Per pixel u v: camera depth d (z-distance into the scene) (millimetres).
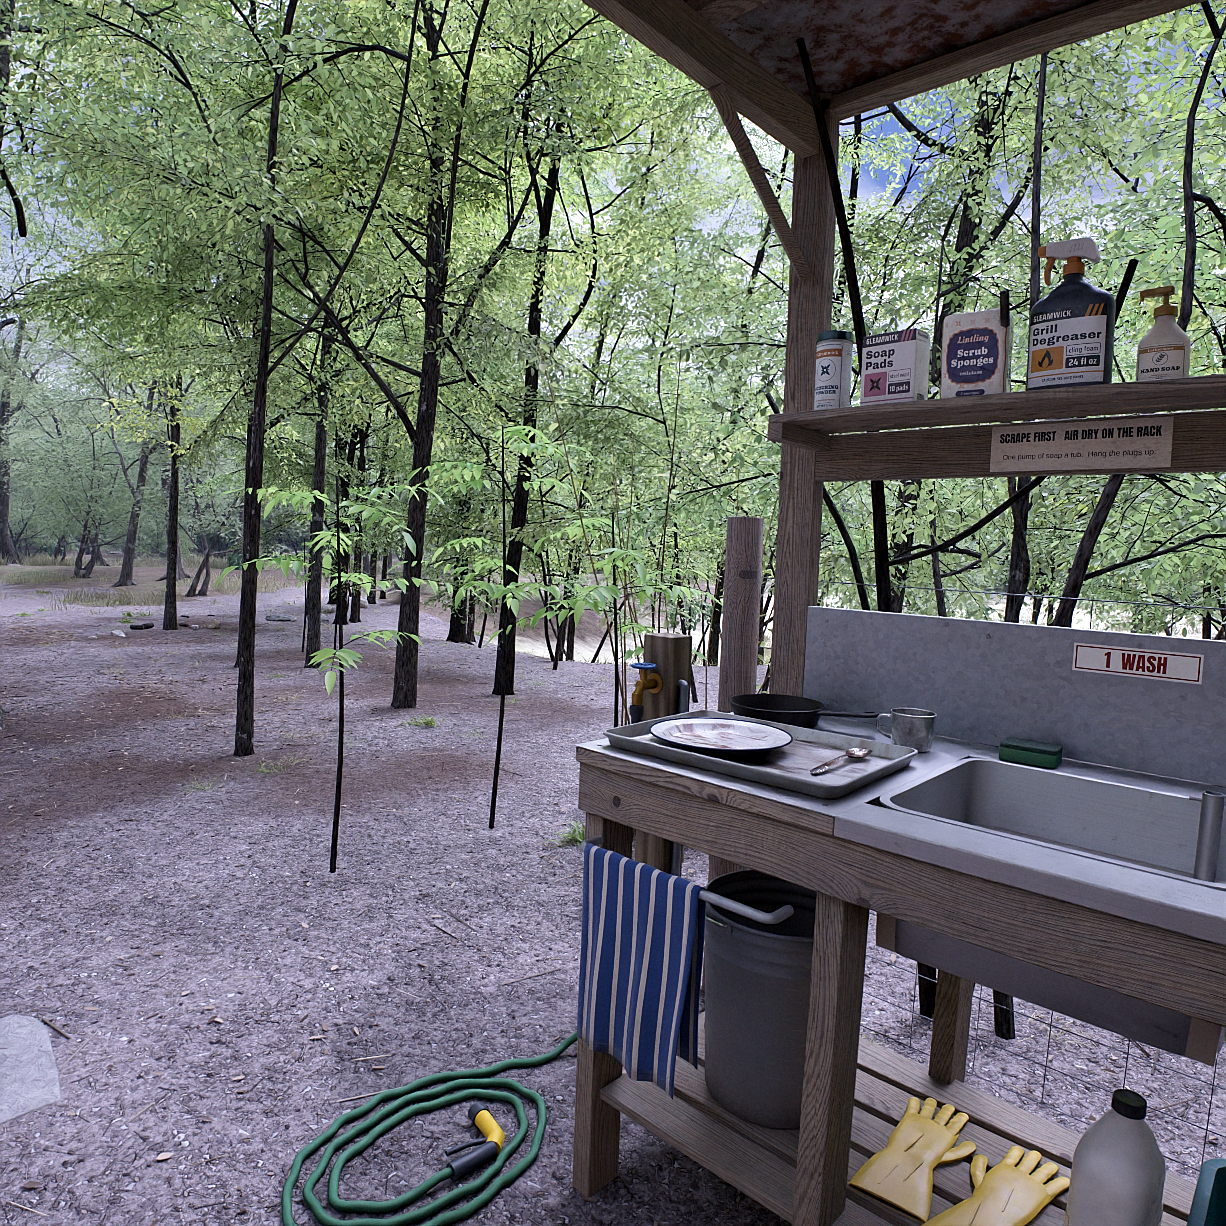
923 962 1128
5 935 2373
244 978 2225
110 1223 1378
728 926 1411
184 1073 1805
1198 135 2885
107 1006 2047
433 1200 1483
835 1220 1202
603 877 1338
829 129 1756
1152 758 1368
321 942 2454
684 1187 1540
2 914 2504
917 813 1117
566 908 2769
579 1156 1514
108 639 9111
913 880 1037
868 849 1079
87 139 3301
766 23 1522
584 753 1435
